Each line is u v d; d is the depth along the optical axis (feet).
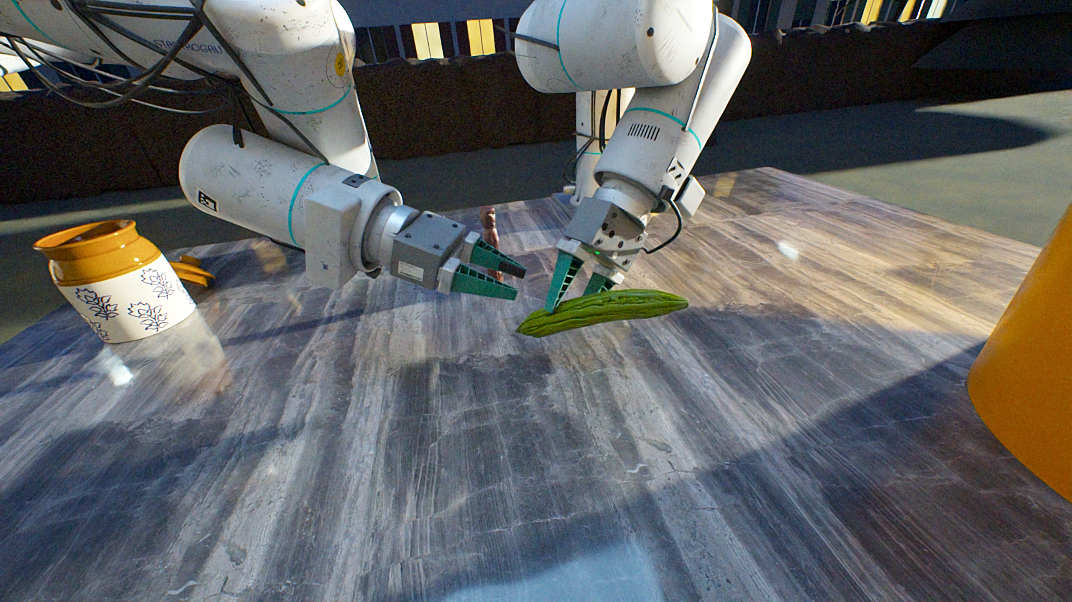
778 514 1.004
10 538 1.089
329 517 1.078
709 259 2.212
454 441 1.267
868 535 0.948
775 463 1.125
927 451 1.125
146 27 1.049
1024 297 1.125
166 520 1.103
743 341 1.590
